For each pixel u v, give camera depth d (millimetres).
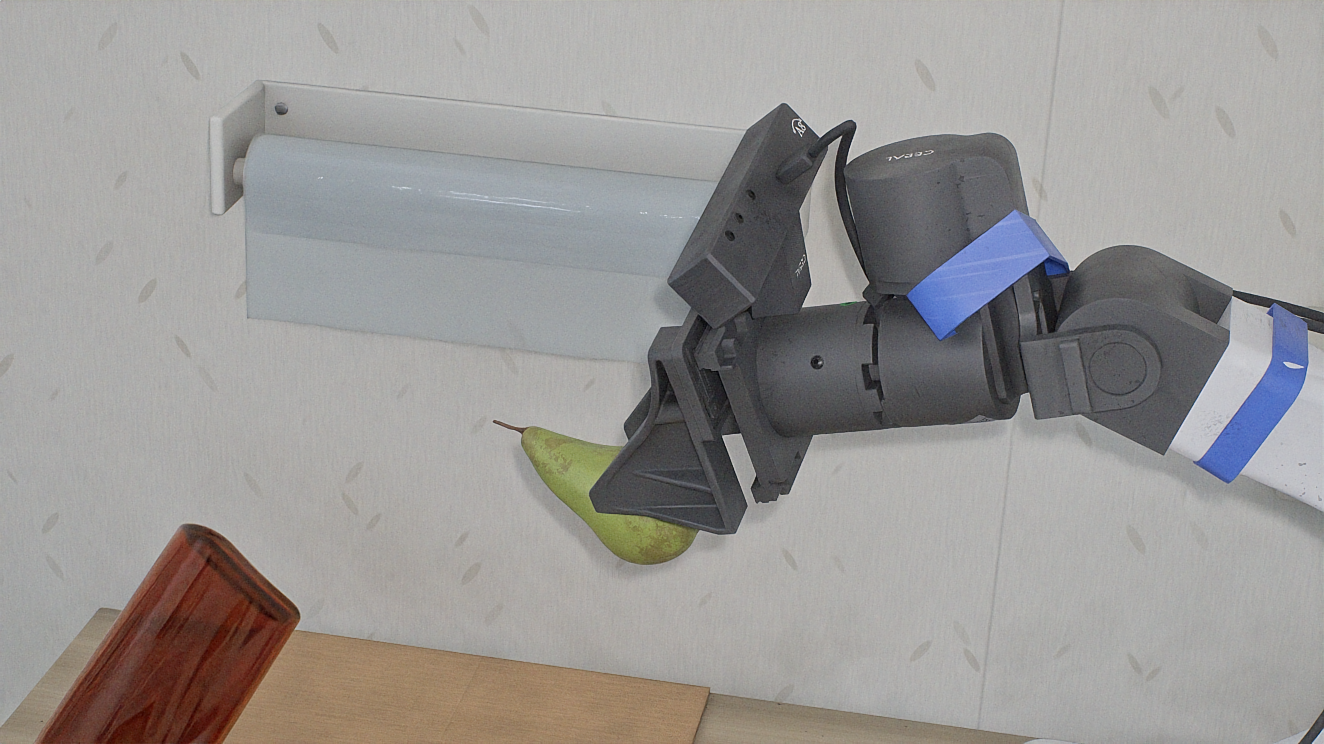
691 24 1397
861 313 1060
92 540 1609
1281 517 1447
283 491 1568
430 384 1518
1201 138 1368
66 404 1573
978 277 1012
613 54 1413
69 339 1554
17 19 1475
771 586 1528
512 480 1533
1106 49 1358
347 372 1526
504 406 1514
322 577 1587
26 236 1531
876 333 1054
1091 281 1027
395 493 1553
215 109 1473
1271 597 1468
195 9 1451
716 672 1560
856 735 1513
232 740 1466
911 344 1039
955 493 1480
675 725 1506
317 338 1520
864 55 1386
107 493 1593
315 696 1517
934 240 1013
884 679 1539
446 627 1584
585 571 1549
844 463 1486
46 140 1502
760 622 1540
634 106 1423
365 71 1446
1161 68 1357
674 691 1543
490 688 1535
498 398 1513
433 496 1548
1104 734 1525
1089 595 1490
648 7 1398
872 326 1051
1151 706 1511
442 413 1524
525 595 1564
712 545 1525
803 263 1061
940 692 1535
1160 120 1368
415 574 1573
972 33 1369
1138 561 1475
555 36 1415
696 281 999
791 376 1062
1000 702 1530
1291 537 1450
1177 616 1484
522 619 1571
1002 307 1037
